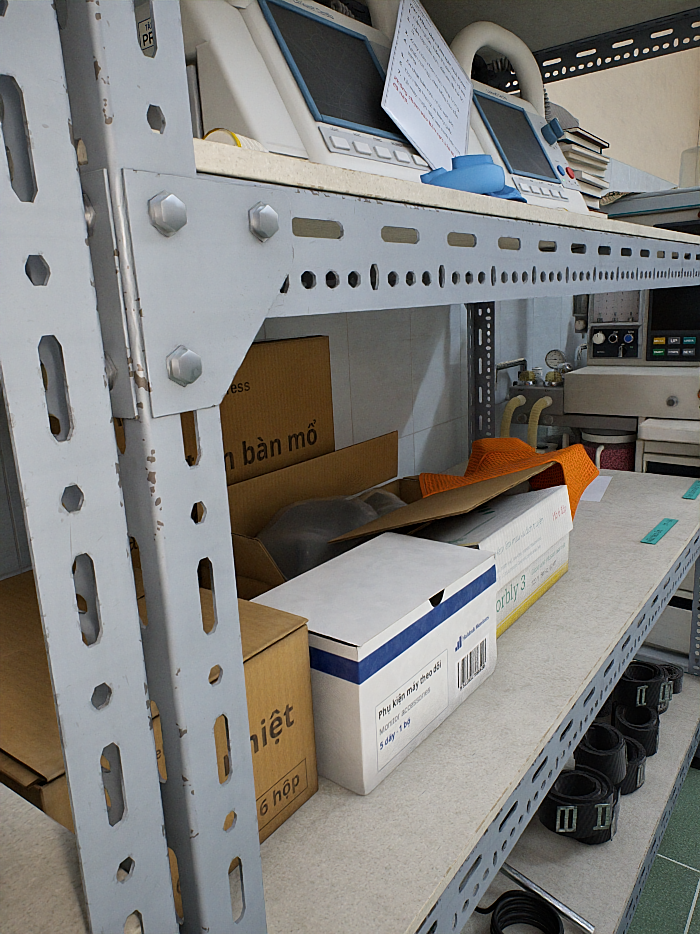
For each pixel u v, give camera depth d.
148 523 0.275
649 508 1.362
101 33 0.234
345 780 0.622
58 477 0.236
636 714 1.443
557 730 0.716
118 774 0.304
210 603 0.618
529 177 0.988
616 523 1.285
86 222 0.251
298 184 0.321
